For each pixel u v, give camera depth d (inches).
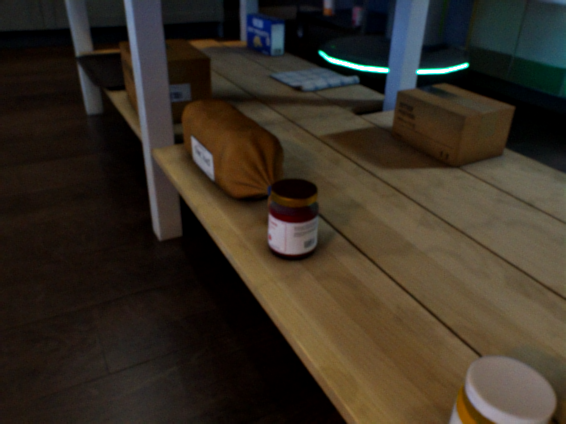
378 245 30.21
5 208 51.55
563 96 81.06
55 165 60.87
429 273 27.88
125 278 41.98
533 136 74.18
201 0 126.16
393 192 36.39
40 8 111.42
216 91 57.23
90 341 35.61
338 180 37.87
